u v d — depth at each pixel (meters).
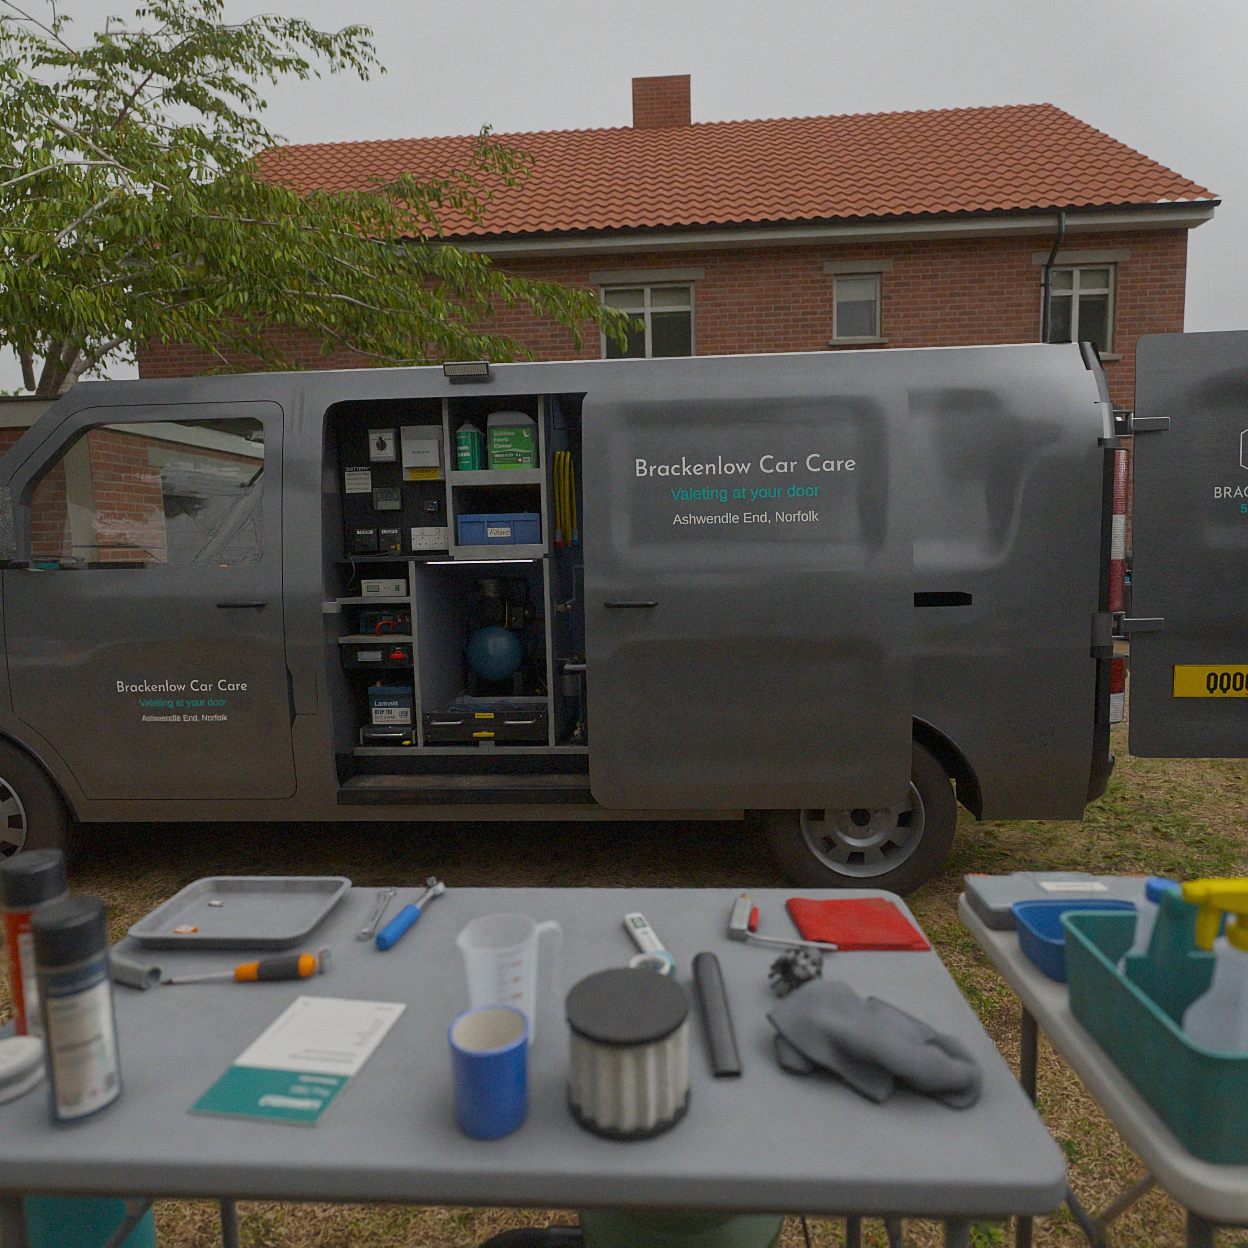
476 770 3.003
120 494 6.201
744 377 2.649
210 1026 0.983
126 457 6.278
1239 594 2.698
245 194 5.713
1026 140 11.502
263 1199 0.804
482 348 6.572
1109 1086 0.842
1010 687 2.655
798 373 2.716
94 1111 0.822
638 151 12.270
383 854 3.435
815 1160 0.749
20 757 2.940
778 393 2.632
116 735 2.875
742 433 2.638
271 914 1.272
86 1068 0.815
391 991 1.051
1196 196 9.151
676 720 2.673
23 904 0.935
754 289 9.805
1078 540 2.592
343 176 12.076
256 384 2.836
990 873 3.071
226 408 2.828
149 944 1.170
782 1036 0.893
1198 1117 0.732
